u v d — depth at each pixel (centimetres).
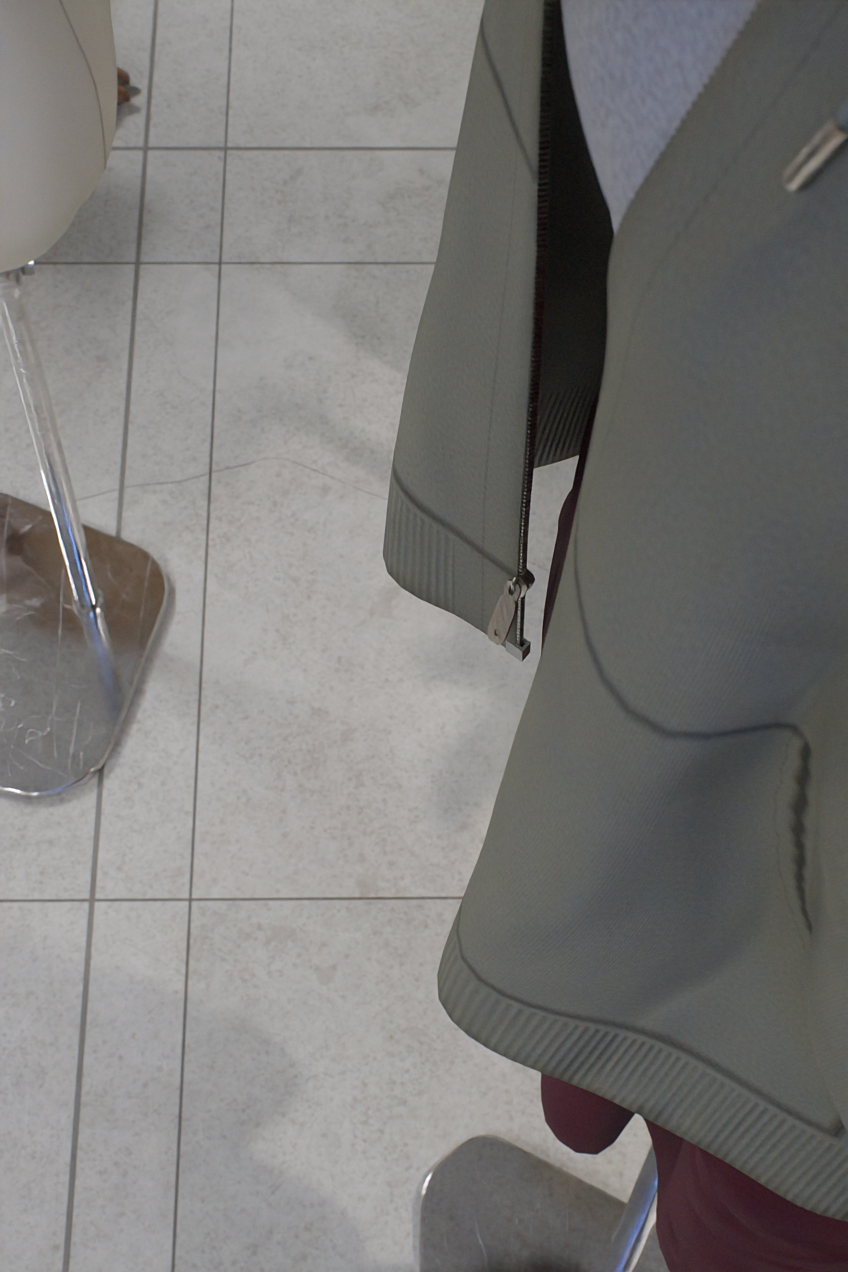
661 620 51.9
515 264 70.0
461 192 73.0
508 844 68.8
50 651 218.2
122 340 240.0
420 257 246.6
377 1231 191.2
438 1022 201.0
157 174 252.1
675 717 54.7
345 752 214.9
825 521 46.2
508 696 218.3
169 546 226.6
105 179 251.6
